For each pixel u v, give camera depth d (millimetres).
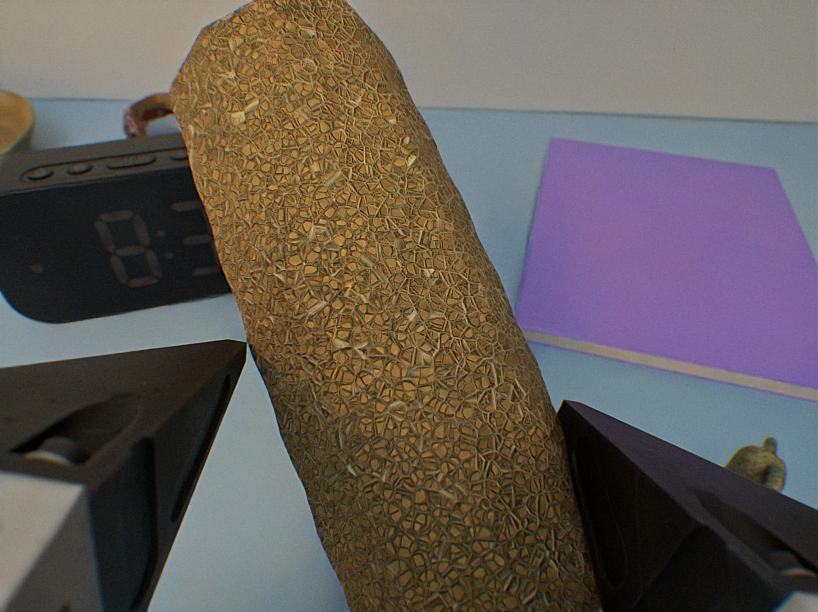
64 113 490
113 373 79
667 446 98
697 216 346
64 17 461
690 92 468
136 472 62
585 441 106
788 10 417
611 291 291
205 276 289
